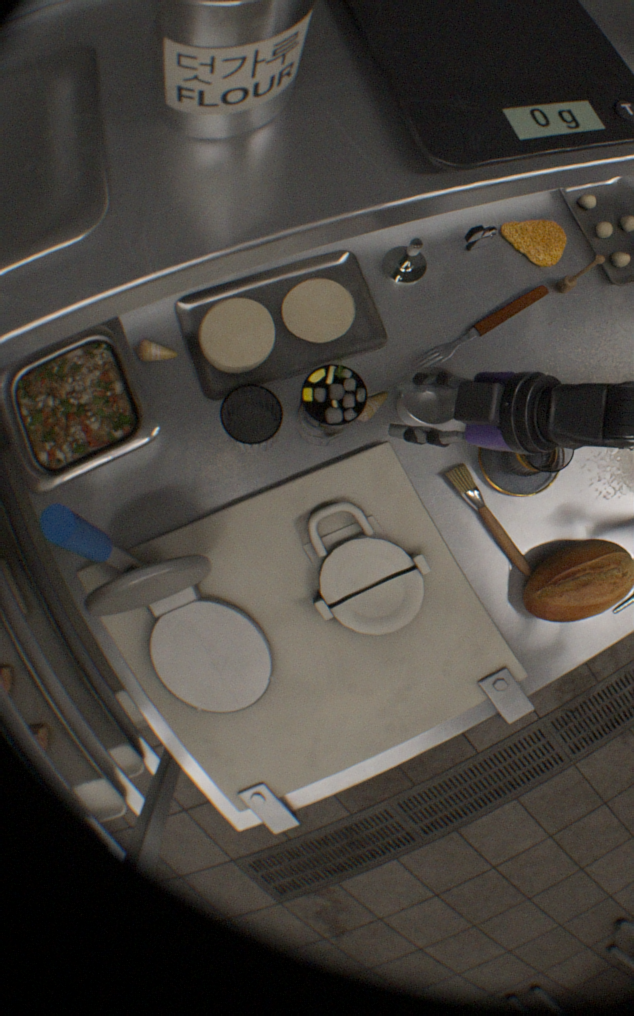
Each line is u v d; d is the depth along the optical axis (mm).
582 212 935
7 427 418
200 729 488
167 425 592
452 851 1246
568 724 1530
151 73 244
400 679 617
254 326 641
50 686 415
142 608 504
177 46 186
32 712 385
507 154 313
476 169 323
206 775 481
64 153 212
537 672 711
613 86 367
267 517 605
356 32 311
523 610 729
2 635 400
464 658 658
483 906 1202
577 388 460
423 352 764
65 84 213
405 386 543
